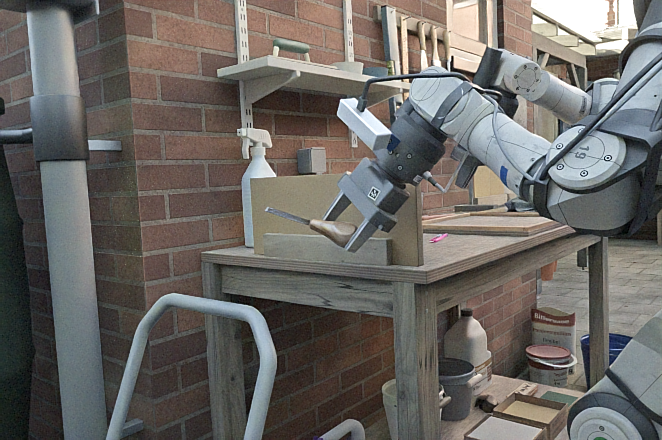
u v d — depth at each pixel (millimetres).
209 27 1260
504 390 1956
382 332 1812
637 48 629
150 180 1150
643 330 878
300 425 1514
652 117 562
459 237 1290
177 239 1203
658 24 618
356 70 1451
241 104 1331
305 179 1059
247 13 1346
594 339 1820
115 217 1194
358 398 1716
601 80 1193
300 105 1496
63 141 1027
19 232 1298
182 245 1213
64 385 1070
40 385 1536
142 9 1130
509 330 2630
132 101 1116
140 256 1145
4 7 1039
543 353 2581
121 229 1183
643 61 608
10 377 1212
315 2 1536
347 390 1673
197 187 1241
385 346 1826
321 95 1561
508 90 1100
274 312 1432
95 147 1108
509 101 1104
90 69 1204
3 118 1530
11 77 1472
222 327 1245
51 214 1041
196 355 1245
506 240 1196
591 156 569
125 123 1135
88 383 1076
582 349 2473
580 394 1891
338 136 1622
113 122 1164
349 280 1005
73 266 1053
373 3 1747
